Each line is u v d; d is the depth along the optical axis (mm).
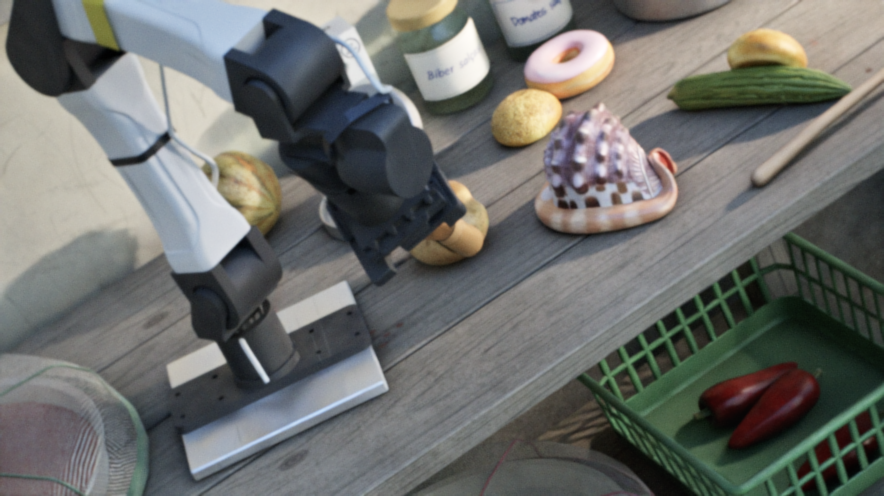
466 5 2498
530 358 2027
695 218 2100
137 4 1810
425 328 2125
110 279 2426
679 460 2584
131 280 2394
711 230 2076
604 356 2034
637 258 2085
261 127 1789
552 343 2033
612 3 2472
